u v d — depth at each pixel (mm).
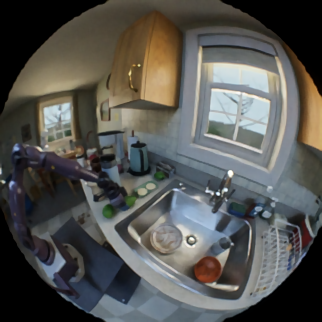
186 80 436
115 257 268
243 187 433
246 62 189
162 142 730
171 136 660
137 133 891
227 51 217
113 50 476
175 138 645
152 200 473
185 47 325
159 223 512
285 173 229
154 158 827
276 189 279
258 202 284
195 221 527
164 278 146
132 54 258
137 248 240
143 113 756
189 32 223
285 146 209
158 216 540
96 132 1985
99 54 461
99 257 237
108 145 740
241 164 414
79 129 1700
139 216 379
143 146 620
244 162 402
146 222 442
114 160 381
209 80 439
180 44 307
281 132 219
